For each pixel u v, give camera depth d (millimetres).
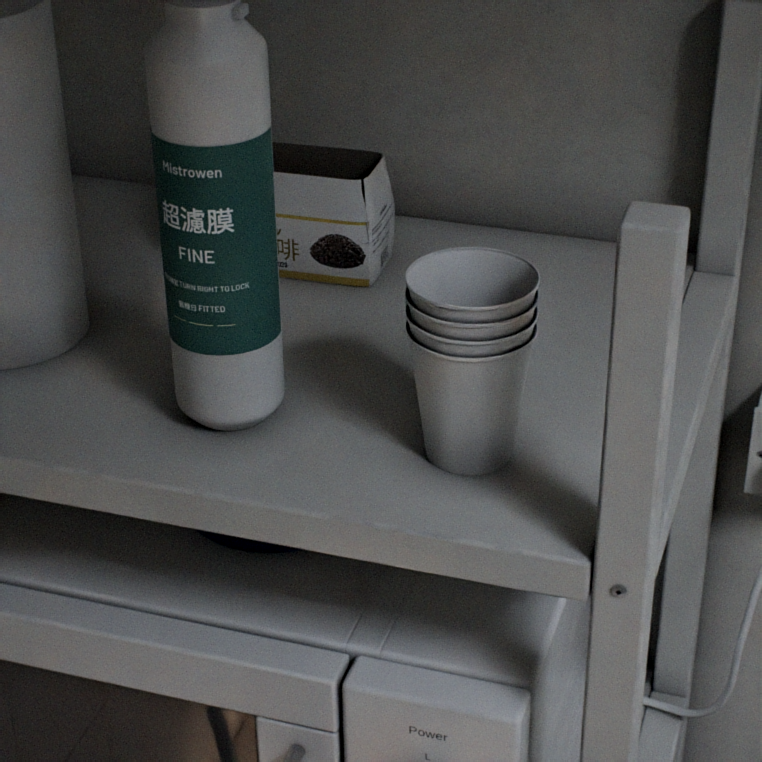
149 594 1027
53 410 977
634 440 791
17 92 939
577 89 1128
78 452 936
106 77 1244
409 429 954
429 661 968
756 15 1029
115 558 1060
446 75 1154
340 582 1035
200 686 993
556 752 1089
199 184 859
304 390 995
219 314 900
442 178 1197
